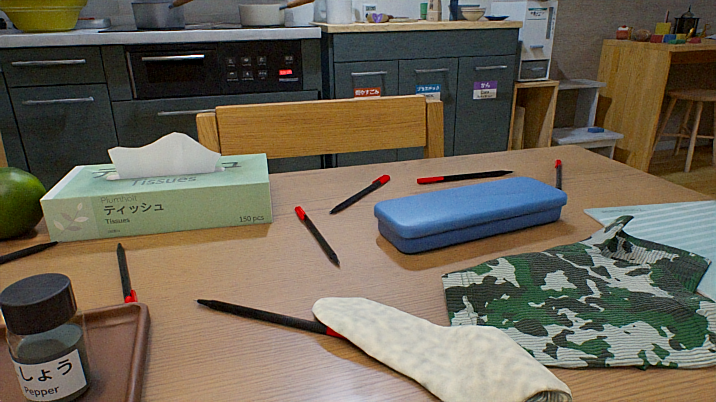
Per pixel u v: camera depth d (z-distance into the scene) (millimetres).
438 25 2124
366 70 2111
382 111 843
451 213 497
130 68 1730
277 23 1902
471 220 493
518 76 2412
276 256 487
